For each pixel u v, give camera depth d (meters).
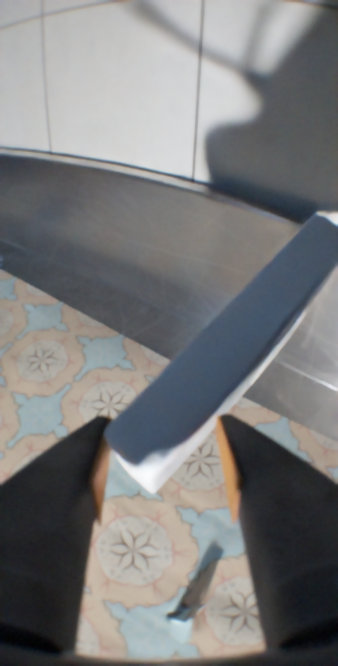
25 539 0.063
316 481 0.084
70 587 0.059
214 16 0.211
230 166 0.300
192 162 0.317
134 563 0.231
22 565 0.056
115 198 0.358
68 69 0.308
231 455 0.101
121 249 0.400
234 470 0.095
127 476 0.280
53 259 0.483
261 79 0.233
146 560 0.234
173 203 0.325
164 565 0.232
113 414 0.321
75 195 0.385
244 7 0.194
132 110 0.310
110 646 0.184
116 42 0.265
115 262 0.418
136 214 0.357
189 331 0.399
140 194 0.338
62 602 0.054
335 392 0.346
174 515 0.260
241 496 0.089
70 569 0.063
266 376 0.359
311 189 0.273
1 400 0.324
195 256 0.350
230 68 0.239
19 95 0.363
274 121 0.252
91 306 0.422
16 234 0.498
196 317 0.401
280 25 0.193
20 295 0.432
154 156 0.334
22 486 0.081
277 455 0.098
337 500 0.075
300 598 0.051
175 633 0.193
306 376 0.360
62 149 0.388
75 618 0.058
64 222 0.423
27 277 0.460
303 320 0.325
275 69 0.222
